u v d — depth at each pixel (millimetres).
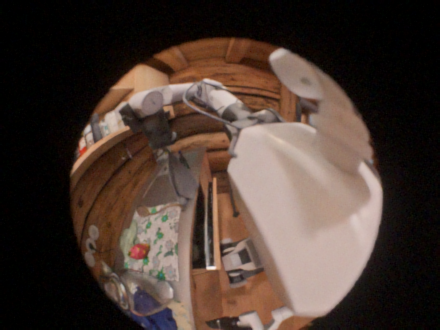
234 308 515
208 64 271
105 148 156
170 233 356
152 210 450
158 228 371
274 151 62
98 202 175
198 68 300
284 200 51
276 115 150
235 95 656
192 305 156
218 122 892
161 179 687
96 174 151
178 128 864
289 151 52
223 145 1132
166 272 233
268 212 60
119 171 370
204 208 989
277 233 51
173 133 267
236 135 126
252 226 93
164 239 334
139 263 230
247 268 346
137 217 414
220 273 869
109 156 245
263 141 73
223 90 190
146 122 133
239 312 463
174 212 436
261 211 65
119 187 378
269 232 56
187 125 861
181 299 163
